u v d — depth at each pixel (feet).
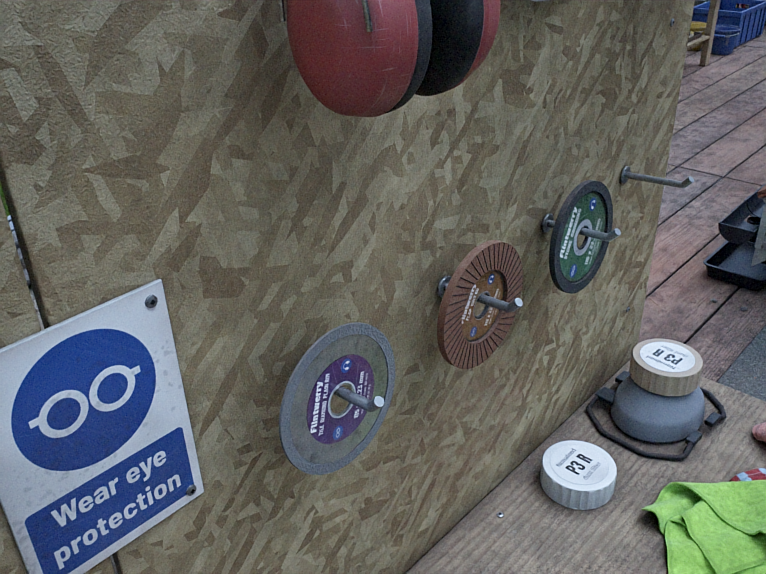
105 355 1.417
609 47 2.515
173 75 1.348
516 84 2.173
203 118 1.424
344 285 1.888
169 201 1.426
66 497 1.454
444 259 2.186
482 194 2.225
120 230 1.368
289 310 1.768
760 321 8.643
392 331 2.107
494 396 2.709
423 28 1.274
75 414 1.409
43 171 1.229
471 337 2.157
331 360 1.738
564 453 2.961
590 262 2.584
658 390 3.079
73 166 1.264
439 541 2.733
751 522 2.688
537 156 2.392
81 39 1.206
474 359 2.186
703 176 12.408
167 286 1.486
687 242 10.395
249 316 1.678
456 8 1.364
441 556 2.673
